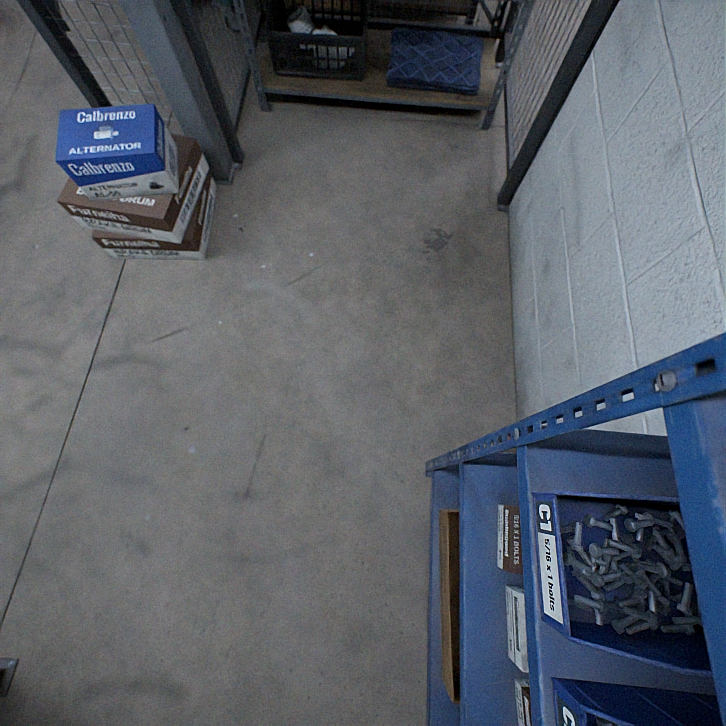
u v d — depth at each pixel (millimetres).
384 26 1807
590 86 1057
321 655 1115
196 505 1235
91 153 1145
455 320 1466
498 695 716
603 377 882
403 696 1090
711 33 679
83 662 1100
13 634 1118
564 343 1069
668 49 781
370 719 1072
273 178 1660
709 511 252
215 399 1346
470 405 1361
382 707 1081
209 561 1185
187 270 1506
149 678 1091
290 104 1797
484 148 1741
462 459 834
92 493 1239
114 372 1368
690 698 434
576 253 1047
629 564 453
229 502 1240
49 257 1508
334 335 1434
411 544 1213
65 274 1487
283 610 1148
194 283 1489
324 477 1271
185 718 1065
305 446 1301
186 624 1132
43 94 1772
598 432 542
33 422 1306
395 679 1102
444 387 1380
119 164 1173
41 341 1398
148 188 1270
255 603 1152
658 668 456
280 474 1271
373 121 1777
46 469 1260
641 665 457
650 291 759
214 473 1267
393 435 1320
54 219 1564
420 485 1270
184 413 1327
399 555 1202
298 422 1327
